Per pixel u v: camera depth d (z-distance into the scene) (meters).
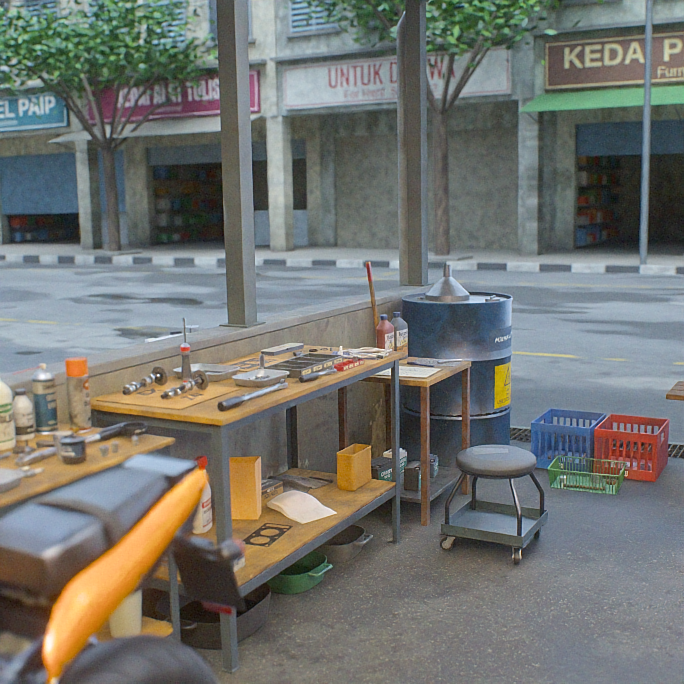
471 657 2.888
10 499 2.112
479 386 4.728
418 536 3.931
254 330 3.838
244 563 2.982
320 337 4.329
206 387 3.054
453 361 4.364
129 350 3.298
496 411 4.799
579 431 4.736
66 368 2.689
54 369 2.954
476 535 3.666
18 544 1.425
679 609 3.179
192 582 1.890
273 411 2.952
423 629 3.084
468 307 4.653
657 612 3.162
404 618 3.168
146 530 1.522
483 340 4.696
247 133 3.768
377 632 3.070
